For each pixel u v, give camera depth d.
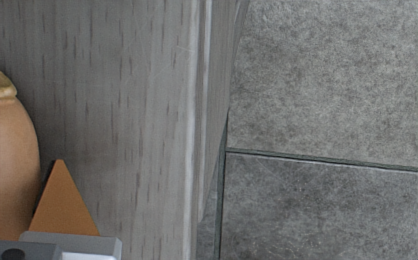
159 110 0.297
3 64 0.288
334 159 1.342
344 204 1.383
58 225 0.259
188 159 0.309
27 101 0.295
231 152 1.331
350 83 1.264
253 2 1.195
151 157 0.308
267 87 1.267
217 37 0.339
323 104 1.283
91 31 0.281
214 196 1.373
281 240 1.423
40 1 0.275
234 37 0.555
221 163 1.345
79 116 0.299
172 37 0.282
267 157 1.335
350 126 1.304
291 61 1.244
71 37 0.282
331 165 1.342
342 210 1.390
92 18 0.279
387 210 1.390
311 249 1.433
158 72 0.289
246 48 1.233
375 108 1.287
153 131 0.302
